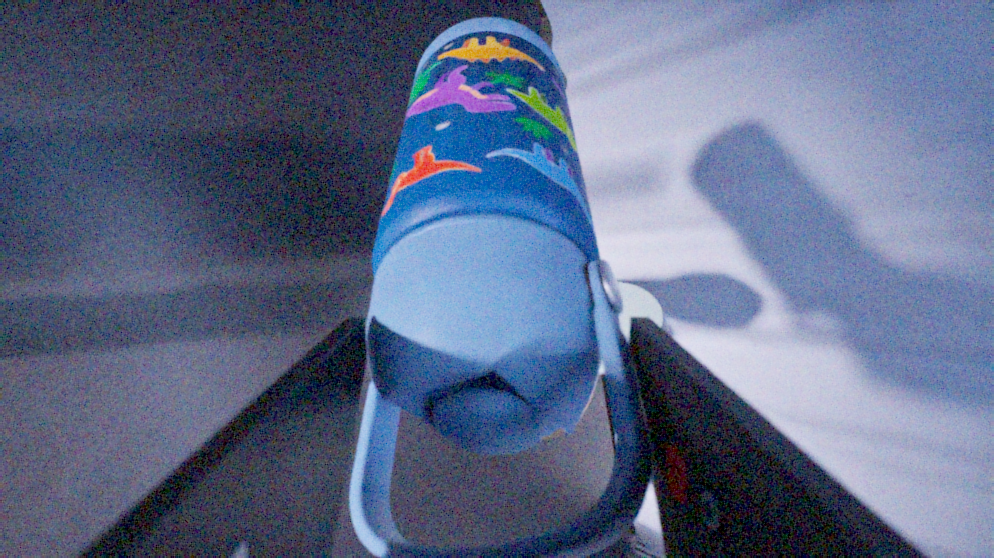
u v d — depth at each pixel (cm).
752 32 43.3
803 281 47.9
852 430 48.4
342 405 9.1
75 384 28.8
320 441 7.9
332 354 8.5
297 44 38.0
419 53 46.3
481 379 11.1
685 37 49.9
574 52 58.8
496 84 14.5
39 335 27.6
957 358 40.5
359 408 42.5
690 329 59.4
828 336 46.4
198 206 33.3
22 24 26.7
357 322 10.2
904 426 44.2
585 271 10.8
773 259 48.7
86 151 28.9
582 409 11.7
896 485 47.2
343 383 9.1
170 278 32.2
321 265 39.8
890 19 36.0
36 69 27.2
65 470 28.5
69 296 28.5
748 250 50.6
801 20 40.1
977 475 41.9
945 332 39.1
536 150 12.6
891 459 47.0
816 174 42.5
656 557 72.4
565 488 64.6
